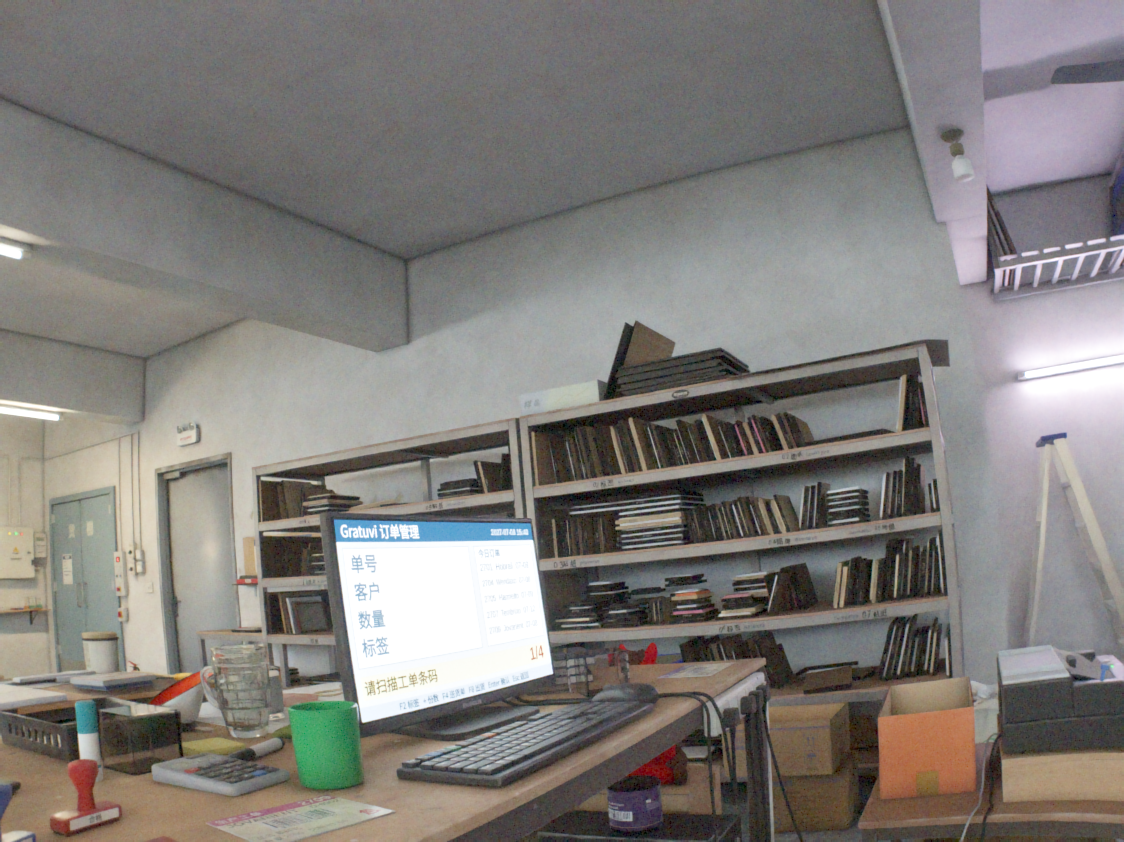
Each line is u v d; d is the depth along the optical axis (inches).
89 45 101.87
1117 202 162.20
